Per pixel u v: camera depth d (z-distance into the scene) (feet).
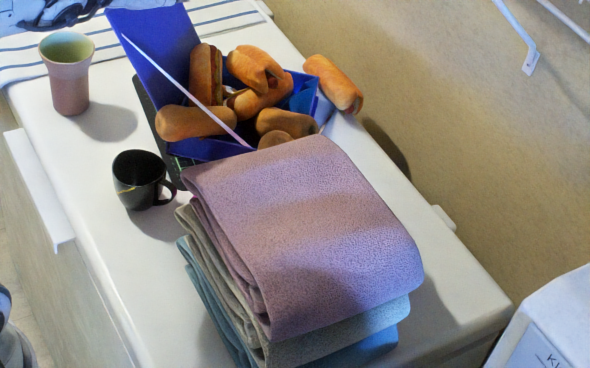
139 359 3.555
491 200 4.373
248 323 3.300
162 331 3.631
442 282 4.043
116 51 4.937
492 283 4.084
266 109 4.431
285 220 3.327
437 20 4.350
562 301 3.017
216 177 3.440
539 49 3.770
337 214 3.374
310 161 3.581
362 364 3.596
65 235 4.021
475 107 4.276
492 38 4.021
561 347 2.939
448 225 4.433
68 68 4.213
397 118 4.931
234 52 4.620
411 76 4.690
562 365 2.919
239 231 3.236
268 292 3.043
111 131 4.469
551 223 4.020
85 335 4.691
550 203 3.987
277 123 4.311
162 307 3.719
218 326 3.597
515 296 4.421
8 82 4.608
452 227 4.433
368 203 3.444
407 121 4.849
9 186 5.787
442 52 4.387
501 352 3.241
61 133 4.406
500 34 3.965
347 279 3.179
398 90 4.841
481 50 4.115
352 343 3.386
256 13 5.415
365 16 4.927
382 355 3.699
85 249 3.932
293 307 3.065
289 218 3.339
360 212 3.389
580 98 3.637
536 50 3.783
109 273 3.812
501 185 4.268
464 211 4.607
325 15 5.324
